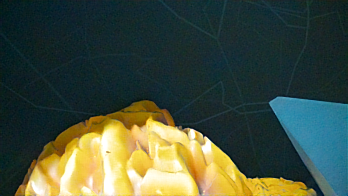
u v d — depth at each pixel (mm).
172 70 95
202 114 96
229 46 94
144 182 65
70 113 97
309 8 93
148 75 96
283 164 96
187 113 96
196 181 71
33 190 70
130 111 78
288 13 93
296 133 65
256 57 94
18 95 97
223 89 95
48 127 97
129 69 96
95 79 96
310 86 94
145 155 68
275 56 94
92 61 96
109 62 96
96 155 70
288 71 94
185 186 65
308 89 94
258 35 94
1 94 97
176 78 95
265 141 95
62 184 65
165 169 66
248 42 94
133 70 96
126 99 96
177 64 95
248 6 94
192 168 71
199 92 95
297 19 93
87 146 70
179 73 95
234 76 95
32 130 97
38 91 97
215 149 74
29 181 71
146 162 68
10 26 96
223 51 94
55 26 96
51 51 96
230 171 74
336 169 52
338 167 52
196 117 96
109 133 69
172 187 65
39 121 97
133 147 72
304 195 74
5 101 97
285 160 96
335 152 55
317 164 55
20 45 96
